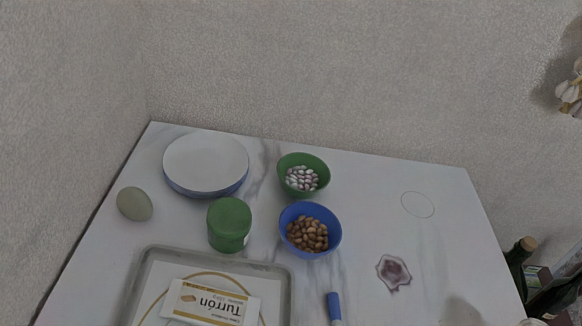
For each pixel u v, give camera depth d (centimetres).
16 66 42.4
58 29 49.8
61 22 50.3
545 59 63.9
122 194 63.6
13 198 45.0
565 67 63.7
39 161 49.8
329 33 70.4
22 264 48.1
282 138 89.3
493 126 75.4
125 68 75.0
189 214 67.5
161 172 76.1
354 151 87.4
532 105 70.3
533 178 81.7
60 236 57.8
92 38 59.7
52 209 54.6
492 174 83.4
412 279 57.7
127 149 82.5
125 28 71.9
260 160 80.6
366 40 69.7
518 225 92.4
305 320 52.0
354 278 57.8
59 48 50.8
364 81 75.3
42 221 52.2
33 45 45.0
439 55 68.4
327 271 58.8
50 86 50.1
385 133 82.4
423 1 62.9
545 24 60.0
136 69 81.0
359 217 68.4
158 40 78.9
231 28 73.8
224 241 58.5
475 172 84.1
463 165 83.5
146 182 73.6
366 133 83.4
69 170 58.4
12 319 46.5
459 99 73.2
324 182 71.1
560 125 71.5
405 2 63.7
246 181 75.1
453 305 53.7
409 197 73.0
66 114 55.3
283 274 57.4
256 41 74.6
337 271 58.9
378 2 64.8
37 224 51.0
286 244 57.8
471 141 78.9
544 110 70.3
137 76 82.2
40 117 48.8
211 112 88.5
